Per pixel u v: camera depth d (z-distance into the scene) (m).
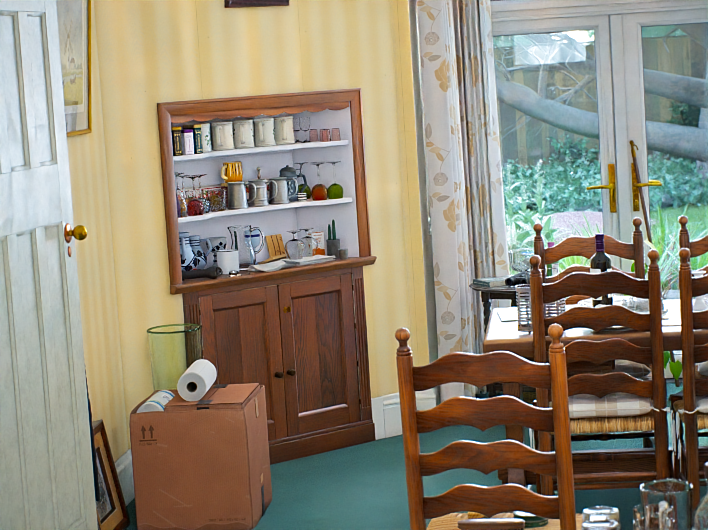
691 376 5.947
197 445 6.712
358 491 7.234
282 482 7.474
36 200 5.774
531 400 8.809
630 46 9.004
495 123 8.931
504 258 8.982
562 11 9.003
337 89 7.990
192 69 7.509
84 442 6.102
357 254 8.116
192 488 6.732
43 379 5.800
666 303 6.644
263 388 7.092
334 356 8.037
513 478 6.340
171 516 6.755
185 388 6.785
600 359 5.965
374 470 7.588
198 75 7.529
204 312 7.576
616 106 9.032
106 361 7.119
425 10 8.197
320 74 7.927
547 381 4.444
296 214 8.302
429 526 4.835
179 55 7.466
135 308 7.389
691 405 5.964
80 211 6.845
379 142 8.154
